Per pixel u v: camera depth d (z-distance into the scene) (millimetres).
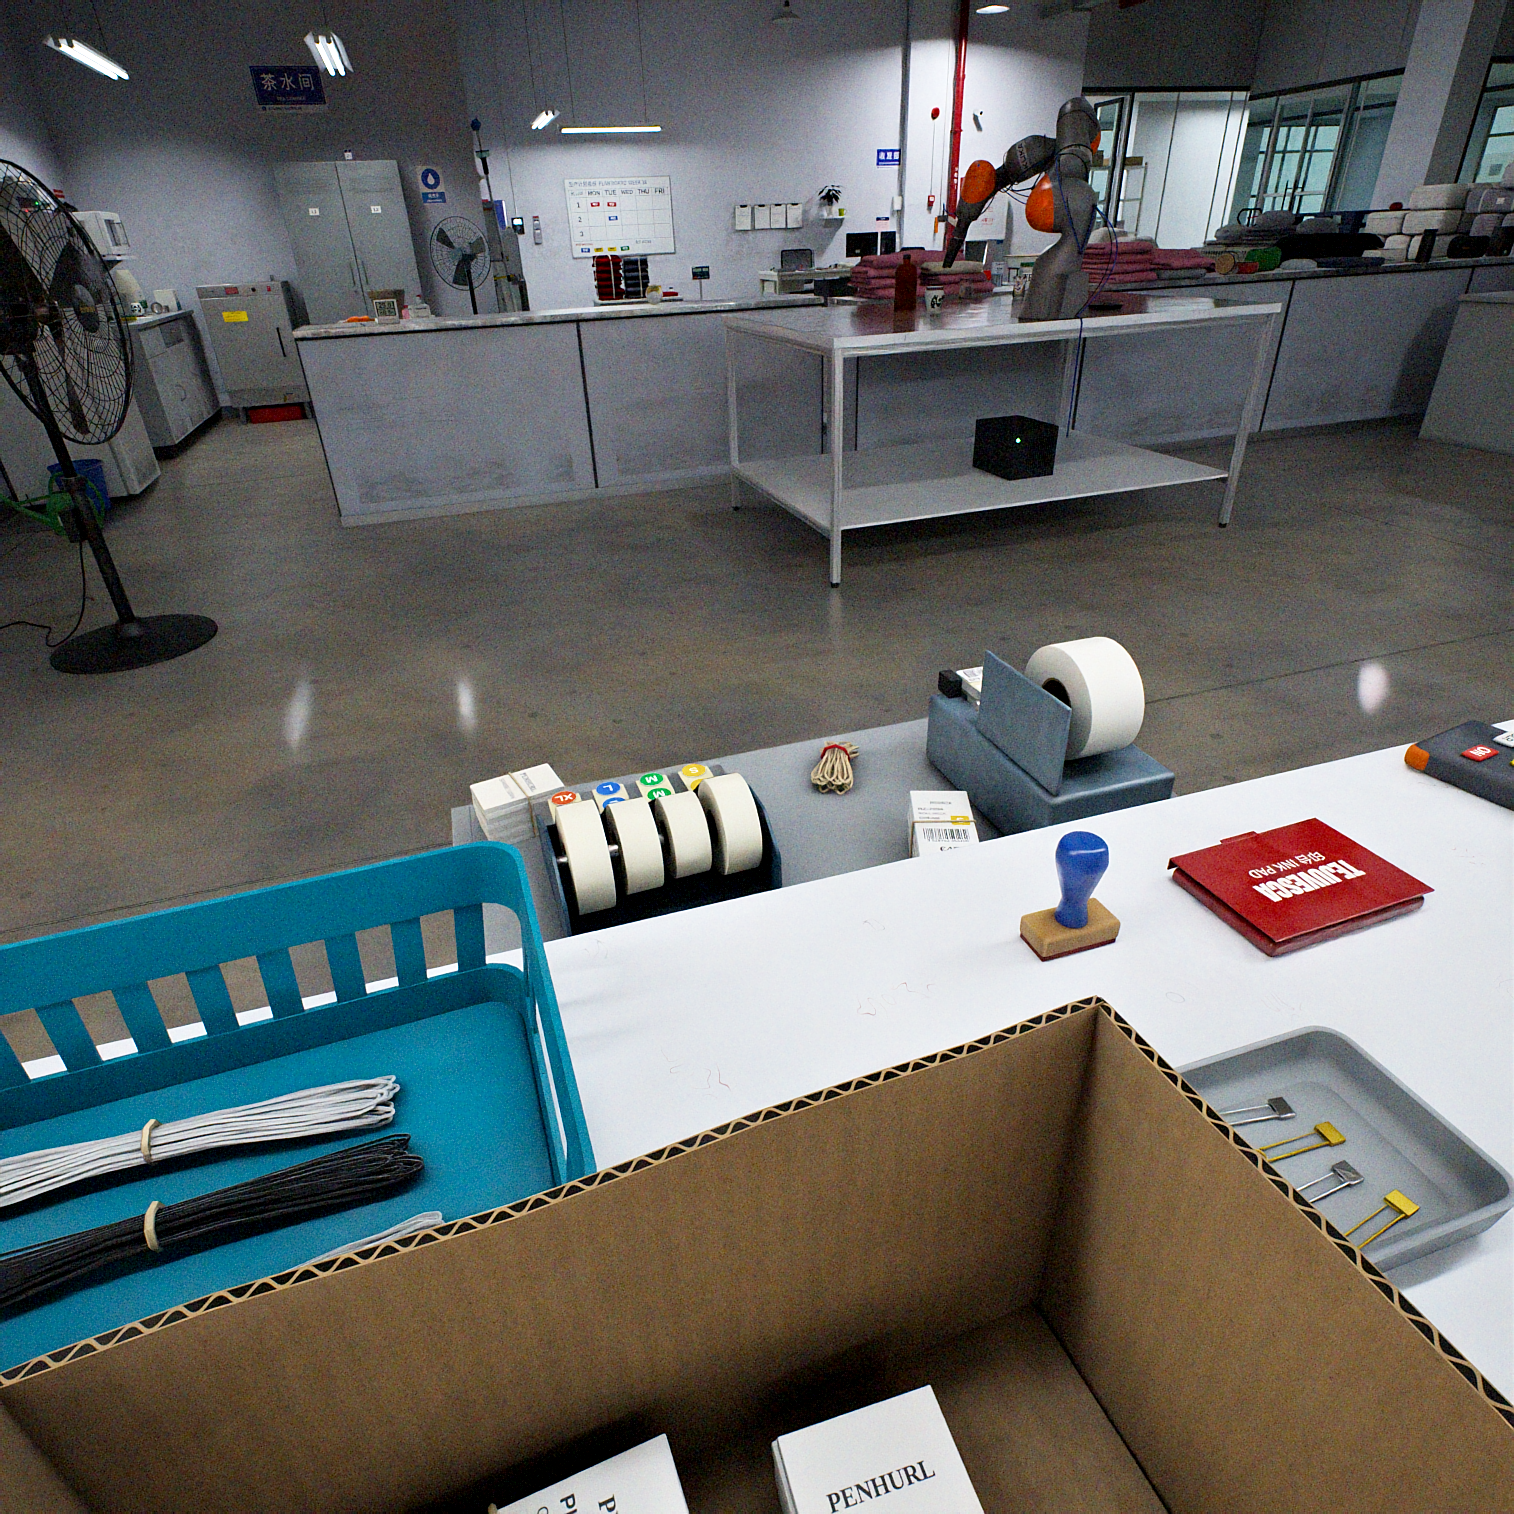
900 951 456
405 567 3983
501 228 9525
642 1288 220
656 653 3053
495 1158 356
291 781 2411
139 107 6752
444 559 4062
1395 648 2856
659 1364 238
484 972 424
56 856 2150
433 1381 209
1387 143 11822
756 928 475
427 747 2545
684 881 700
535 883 712
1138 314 3399
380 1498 222
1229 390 5270
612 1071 397
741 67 11662
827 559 3847
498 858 402
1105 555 3748
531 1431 231
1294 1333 192
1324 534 3873
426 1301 195
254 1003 1702
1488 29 10809
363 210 7073
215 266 7319
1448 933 451
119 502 5267
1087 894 434
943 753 808
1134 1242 240
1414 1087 374
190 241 7199
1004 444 3951
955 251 3827
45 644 3350
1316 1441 193
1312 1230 182
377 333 4259
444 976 420
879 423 4730
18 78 6294
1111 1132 240
